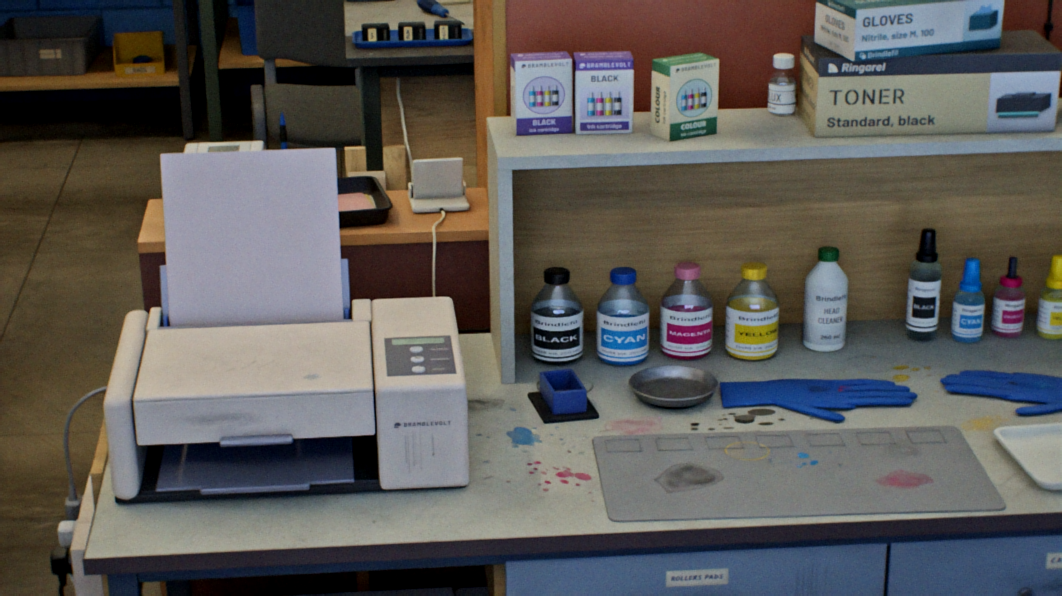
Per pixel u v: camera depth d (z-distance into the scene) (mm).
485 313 2943
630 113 2588
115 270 5313
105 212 5769
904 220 2777
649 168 2717
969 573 2331
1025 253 2812
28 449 4275
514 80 2570
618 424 2512
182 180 2494
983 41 2554
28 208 5813
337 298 2519
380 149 4195
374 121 4170
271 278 2511
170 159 2491
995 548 2320
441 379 2298
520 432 2492
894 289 2817
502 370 2629
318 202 2508
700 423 2512
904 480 2349
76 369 4682
